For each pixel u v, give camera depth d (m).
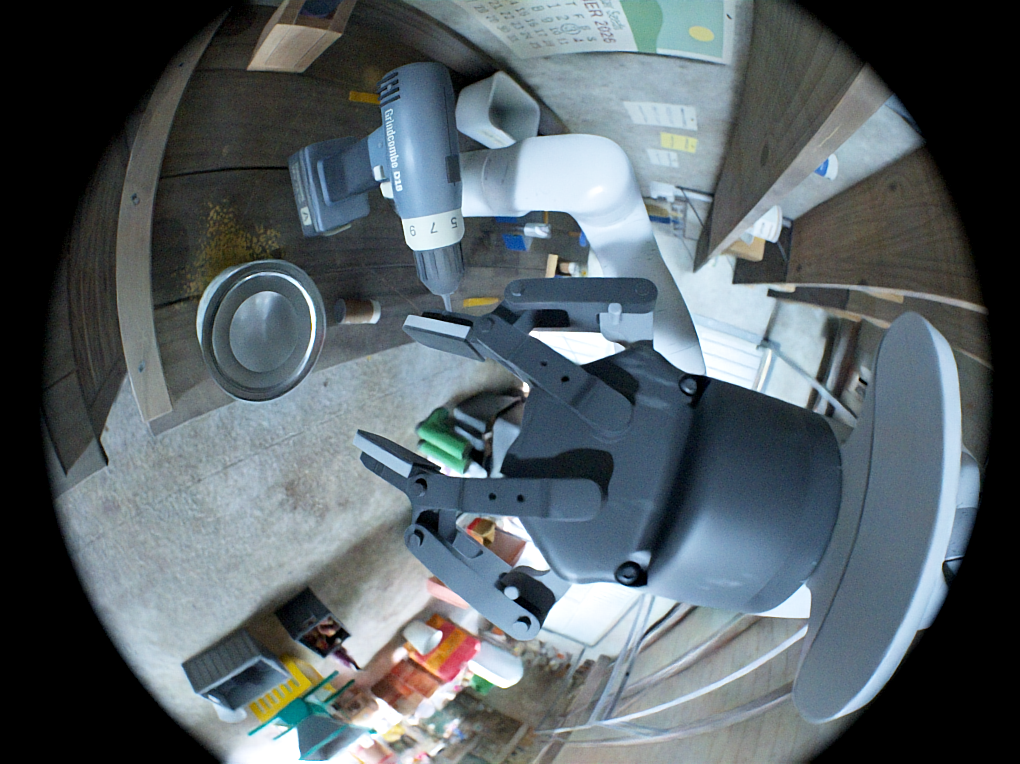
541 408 0.100
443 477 0.101
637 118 0.449
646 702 1.833
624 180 0.224
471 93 0.344
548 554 0.085
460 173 0.196
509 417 1.988
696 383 0.088
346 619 1.499
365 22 0.142
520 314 0.119
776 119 0.125
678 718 1.140
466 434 2.086
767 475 0.052
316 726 0.600
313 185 0.218
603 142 0.217
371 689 1.845
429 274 0.238
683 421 0.084
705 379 0.085
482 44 0.257
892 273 0.177
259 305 0.184
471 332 0.121
